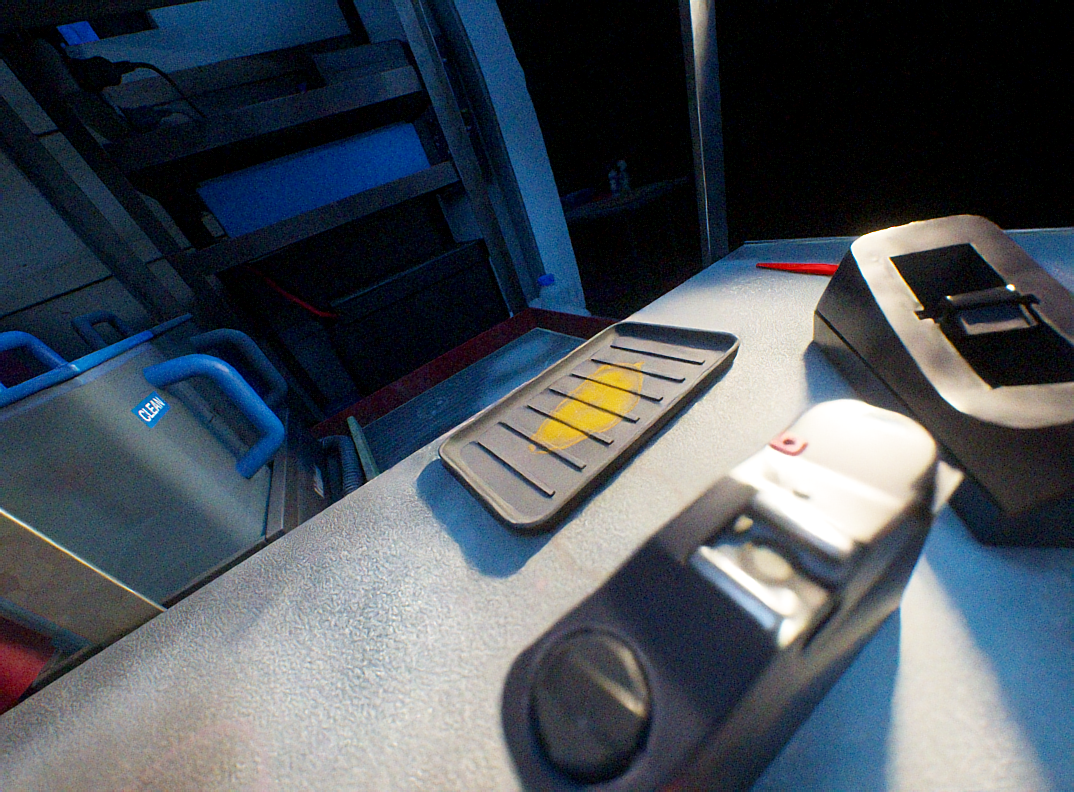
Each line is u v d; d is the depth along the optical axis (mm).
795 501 64
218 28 658
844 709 84
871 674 87
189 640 169
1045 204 1800
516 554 150
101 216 450
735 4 2135
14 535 159
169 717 139
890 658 88
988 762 71
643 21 2636
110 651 180
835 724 82
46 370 675
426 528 179
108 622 187
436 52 561
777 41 2030
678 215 3357
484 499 165
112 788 124
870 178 2142
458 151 643
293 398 642
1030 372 119
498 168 965
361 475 498
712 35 275
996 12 1425
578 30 3319
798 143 2311
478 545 160
